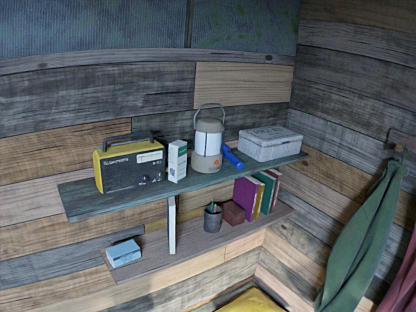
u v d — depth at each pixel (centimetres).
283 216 127.7
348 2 92.3
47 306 93.2
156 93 90.3
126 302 118.5
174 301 139.2
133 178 80.9
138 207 103.3
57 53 66.9
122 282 85.5
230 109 111.5
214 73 100.4
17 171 71.7
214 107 106.6
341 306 98.8
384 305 86.8
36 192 77.7
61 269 92.2
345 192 113.4
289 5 115.1
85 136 81.7
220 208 114.3
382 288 100.7
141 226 107.5
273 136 110.6
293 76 124.9
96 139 84.3
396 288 82.7
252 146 109.4
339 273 99.3
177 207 114.6
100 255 100.8
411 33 75.2
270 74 116.7
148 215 107.4
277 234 153.1
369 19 87.4
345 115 107.1
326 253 126.2
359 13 90.0
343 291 98.0
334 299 101.6
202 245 105.9
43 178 77.7
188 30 87.5
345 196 113.7
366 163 102.8
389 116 90.9
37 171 75.8
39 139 73.1
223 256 147.3
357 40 94.1
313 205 129.3
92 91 77.6
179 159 85.8
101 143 85.8
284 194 144.0
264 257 165.6
